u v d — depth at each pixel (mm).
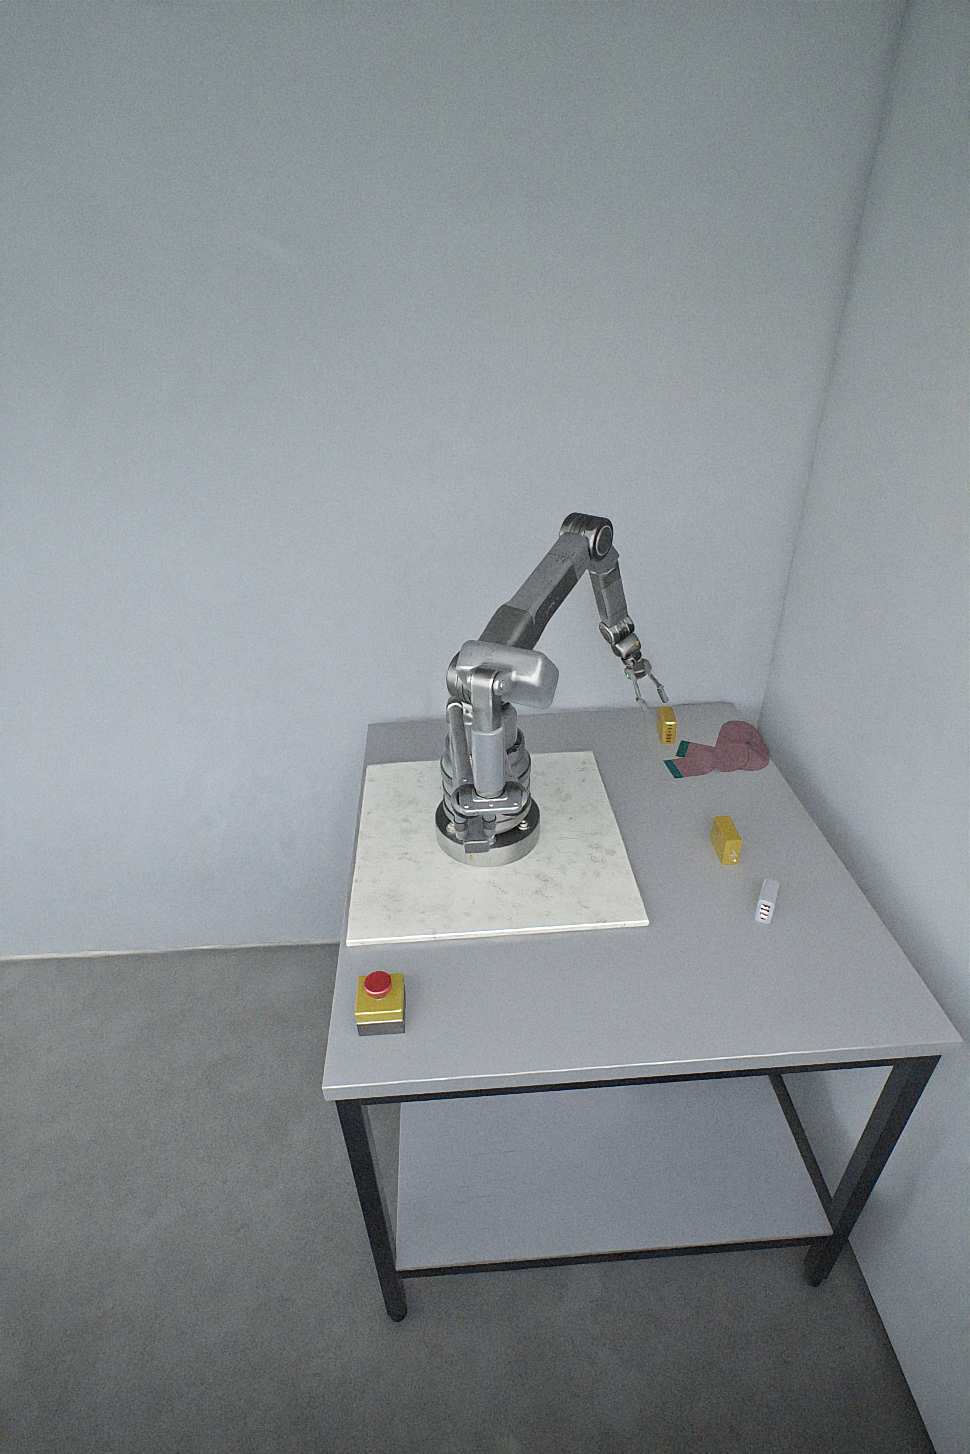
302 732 1907
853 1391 1380
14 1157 1796
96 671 1789
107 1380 1429
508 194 1311
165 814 2034
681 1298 1510
